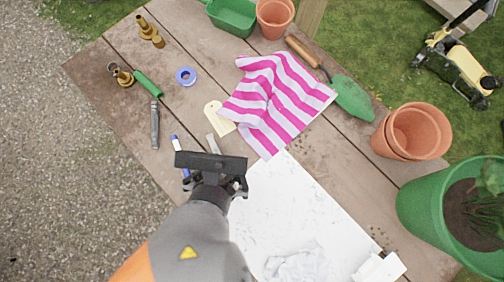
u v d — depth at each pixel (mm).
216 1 605
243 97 564
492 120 1485
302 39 623
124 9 1635
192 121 572
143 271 222
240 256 259
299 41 587
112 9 1634
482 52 1589
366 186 542
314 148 560
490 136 1463
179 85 592
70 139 1433
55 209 1345
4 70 1528
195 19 633
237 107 553
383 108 582
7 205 1347
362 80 1536
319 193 536
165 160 550
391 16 1643
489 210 376
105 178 1385
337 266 503
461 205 408
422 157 449
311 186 539
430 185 417
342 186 541
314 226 520
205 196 370
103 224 1330
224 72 600
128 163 1405
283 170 546
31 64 1539
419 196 438
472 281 1283
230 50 614
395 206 532
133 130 565
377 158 556
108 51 610
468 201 387
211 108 577
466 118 1487
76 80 591
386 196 538
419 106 461
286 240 513
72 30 1596
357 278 475
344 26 1622
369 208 531
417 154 471
